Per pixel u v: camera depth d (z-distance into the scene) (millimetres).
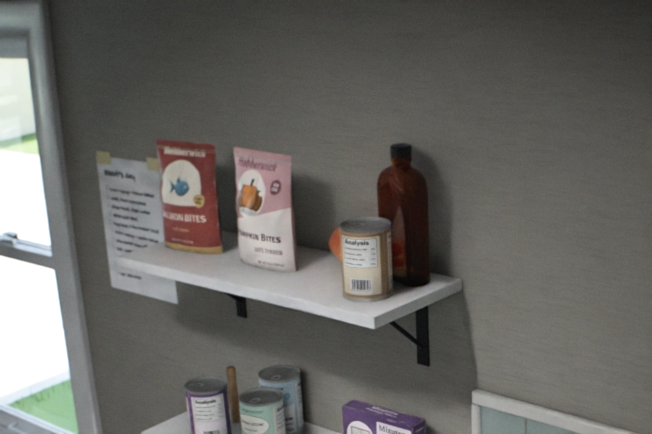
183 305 2244
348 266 1692
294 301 1737
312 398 2110
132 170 2190
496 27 1593
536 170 1643
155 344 2346
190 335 2264
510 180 1677
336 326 2005
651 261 1584
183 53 1993
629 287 1621
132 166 2186
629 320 1641
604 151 1564
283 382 2043
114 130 2186
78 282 2432
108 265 2351
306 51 1820
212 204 1920
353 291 1705
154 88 2072
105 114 2186
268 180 1803
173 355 2321
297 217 1967
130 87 2112
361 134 1815
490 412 1850
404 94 1734
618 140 1545
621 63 1498
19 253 2719
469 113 1676
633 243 1591
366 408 1960
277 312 2084
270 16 1838
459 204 1749
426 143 1744
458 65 1656
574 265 1664
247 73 1916
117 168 2217
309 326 2046
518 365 1793
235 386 2116
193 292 2210
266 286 1788
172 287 2241
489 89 1639
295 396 2068
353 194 1871
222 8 1896
